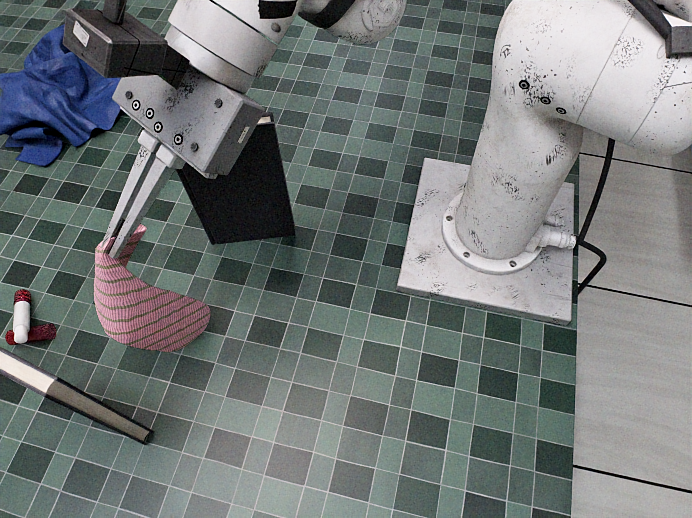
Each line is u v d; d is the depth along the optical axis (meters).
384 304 0.602
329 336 0.584
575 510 1.133
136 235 0.449
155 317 0.497
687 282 1.413
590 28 0.349
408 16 0.874
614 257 1.458
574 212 0.662
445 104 0.765
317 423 0.535
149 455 0.522
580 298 1.396
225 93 0.351
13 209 0.685
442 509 0.491
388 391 0.550
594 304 1.386
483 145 0.484
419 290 0.594
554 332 0.580
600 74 0.353
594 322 1.360
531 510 0.488
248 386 0.557
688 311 1.369
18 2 0.930
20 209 0.685
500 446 0.519
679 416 1.230
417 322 0.590
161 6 0.907
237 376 0.562
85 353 0.579
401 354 0.571
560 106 0.387
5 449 0.527
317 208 0.674
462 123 0.745
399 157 0.715
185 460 0.519
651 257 1.456
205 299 0.611
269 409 0.544
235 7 0.328
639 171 1.614
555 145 0.439
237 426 0.535
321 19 0.380
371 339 0.581
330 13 0.371
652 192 1.572
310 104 0.771
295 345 0.579
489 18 0.868
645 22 0.343
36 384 0.361
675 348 1.317
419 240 0.626
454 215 0.631
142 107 0.377
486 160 0.486
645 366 1.296
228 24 0.331
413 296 0.607
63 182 0.707
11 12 0.915
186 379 0.562
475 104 0.764
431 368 0.562
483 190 0.515
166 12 0.898
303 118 0.757
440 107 0.762
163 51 0.305
